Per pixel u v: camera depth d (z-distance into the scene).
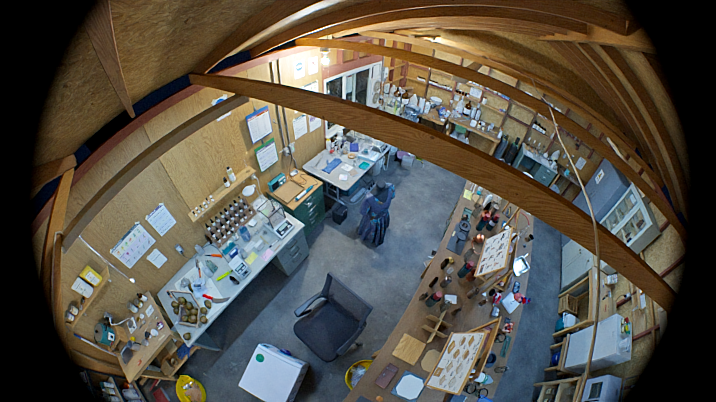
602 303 1.378
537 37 2.217
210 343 1.718
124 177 0.552
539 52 2.520
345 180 2.815
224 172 1.944
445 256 1.995
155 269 1.478
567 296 2.170
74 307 0.523
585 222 0.398
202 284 1.652
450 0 0.687
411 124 0.603
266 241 2.139
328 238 3.092
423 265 2.868
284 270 2.440
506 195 0.537
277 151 2.493
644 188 0.708
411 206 3.564
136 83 0.569
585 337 1.275
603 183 2.154
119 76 0.238
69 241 0.312
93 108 0.373
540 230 3.305
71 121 0.266
